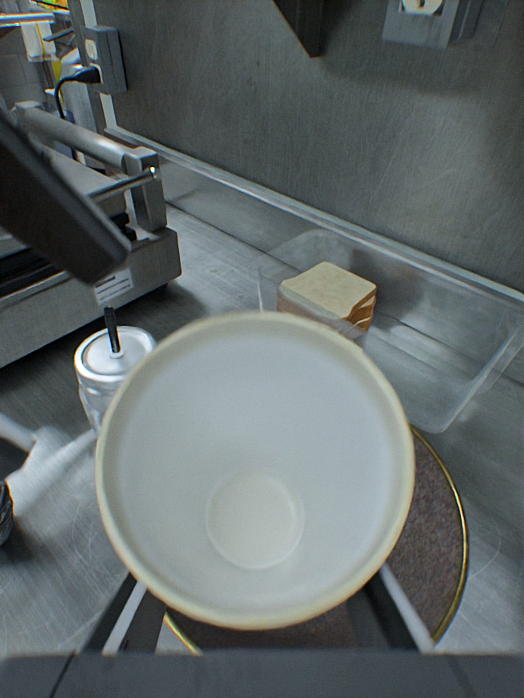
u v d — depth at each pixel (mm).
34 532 413
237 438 200
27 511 427
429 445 357
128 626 99
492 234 537
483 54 456
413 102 525
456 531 311
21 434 89
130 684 70
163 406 147
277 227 735
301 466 202
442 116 511
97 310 602
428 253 608
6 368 565
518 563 404
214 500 216
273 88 649
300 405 172
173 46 745
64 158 614
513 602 380
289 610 97
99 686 70
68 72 1018
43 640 351
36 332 548
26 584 380
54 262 142
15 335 528
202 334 136
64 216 130
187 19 697
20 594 374
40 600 371
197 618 287
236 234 818
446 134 517
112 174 1099
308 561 159
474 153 507
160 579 102
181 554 147
